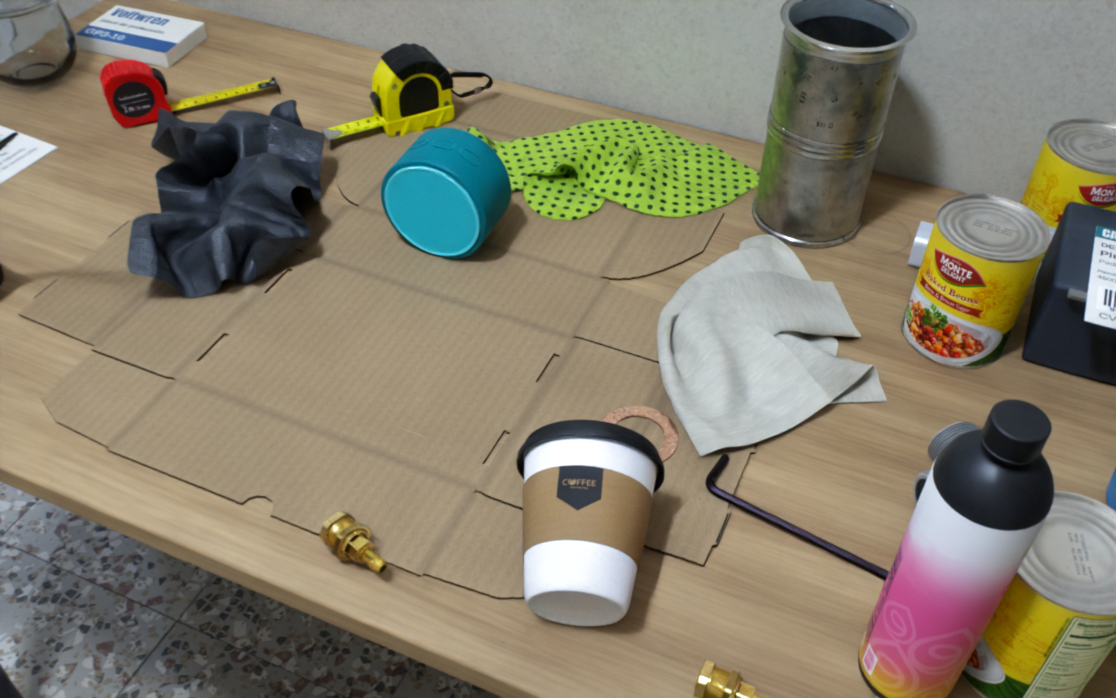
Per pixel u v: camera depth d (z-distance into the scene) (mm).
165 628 1478
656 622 623
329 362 772
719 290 821
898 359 784
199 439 718
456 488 690
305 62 1091
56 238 878
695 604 632
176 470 698
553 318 809
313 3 1116
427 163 799
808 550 661
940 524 486
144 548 1574
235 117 893
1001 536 470
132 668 1434
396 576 644
